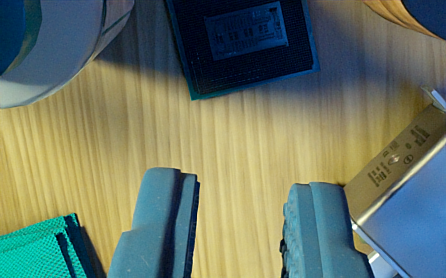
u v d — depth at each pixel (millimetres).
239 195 237
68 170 232
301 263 108
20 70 123
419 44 225
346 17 221
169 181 123
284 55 219
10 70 112
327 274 104
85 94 225
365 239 212
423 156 206
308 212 119
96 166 232
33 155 230
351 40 224
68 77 131
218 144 231
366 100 229
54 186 233
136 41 221
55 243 226
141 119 228
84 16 126
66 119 227
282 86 227
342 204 122
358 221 210
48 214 236
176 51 222
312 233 114
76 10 124
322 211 119
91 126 228
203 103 227
